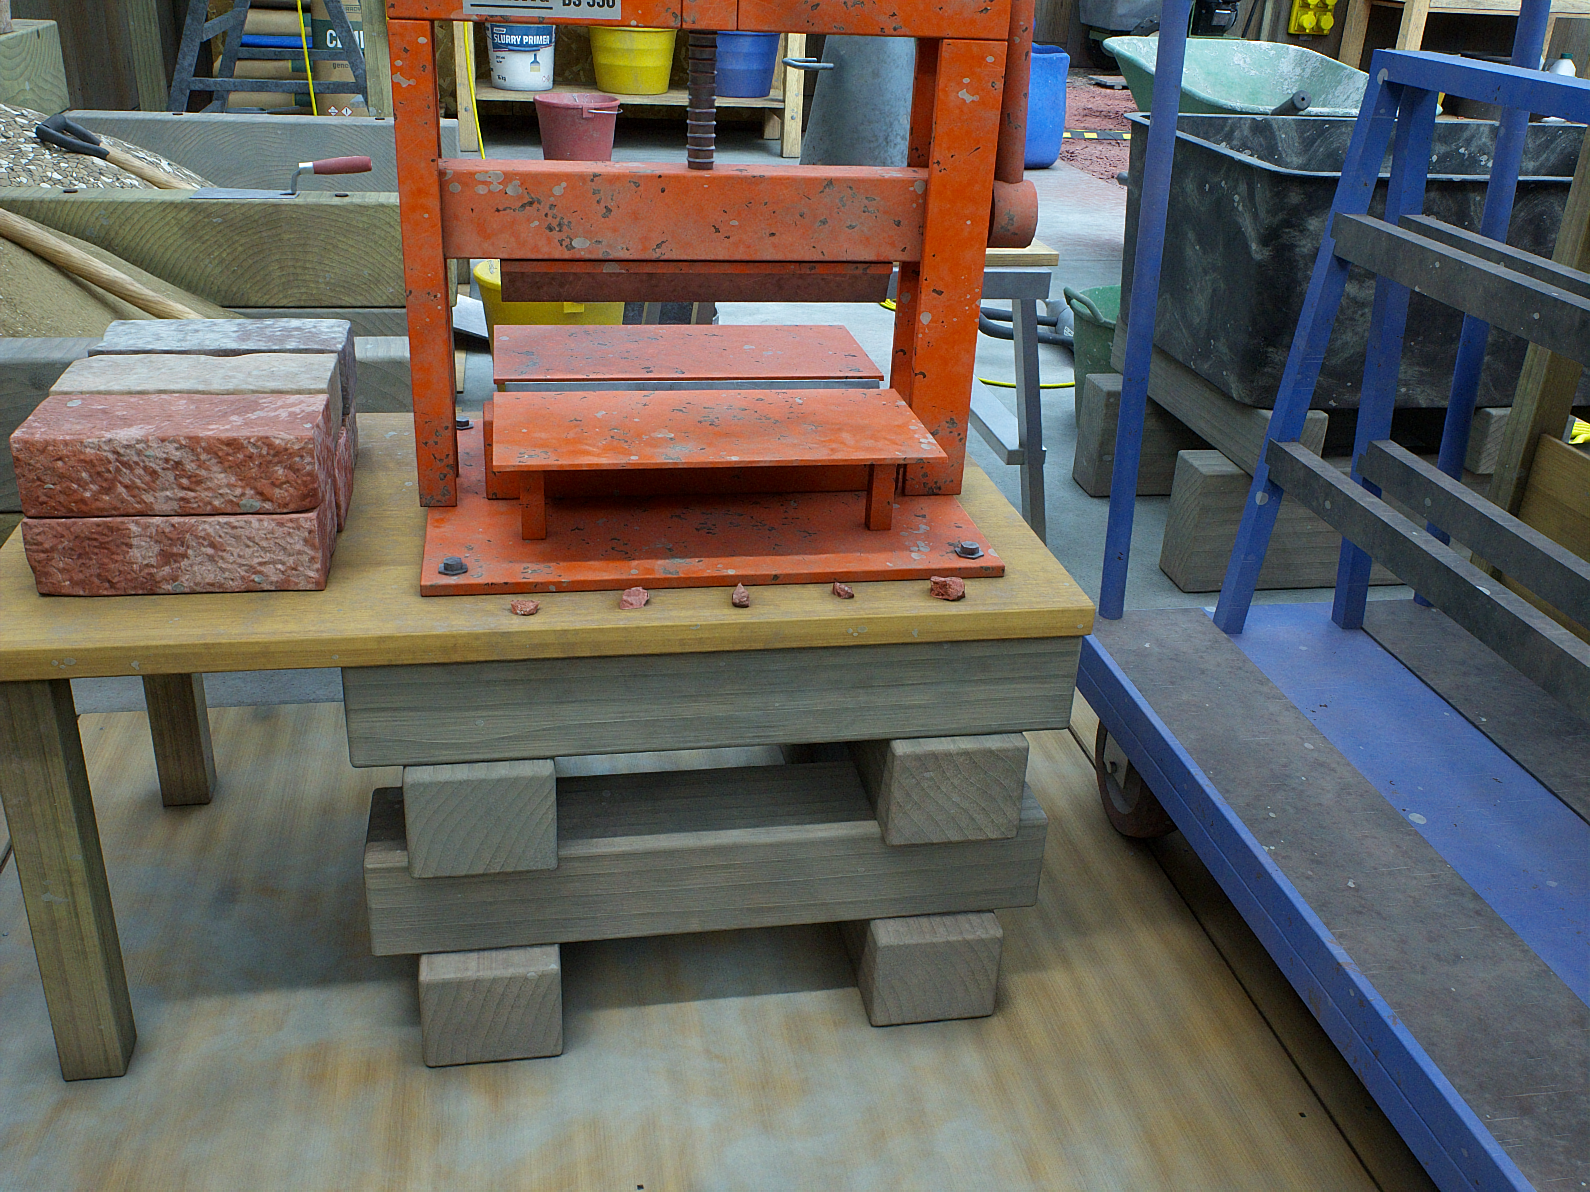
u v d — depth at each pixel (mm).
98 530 1101
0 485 1804
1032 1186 1193
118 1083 1247
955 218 1257
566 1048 1310
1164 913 1529
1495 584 1244
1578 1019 1086
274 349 1294
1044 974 1432
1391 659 1617
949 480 1364
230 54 4632
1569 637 1156
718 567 1199
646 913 1284
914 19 1180
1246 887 1224
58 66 3426
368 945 1423
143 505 1100
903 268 1343
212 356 1268
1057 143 5868
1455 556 1296
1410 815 1333
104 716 1782
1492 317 1240
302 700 1841
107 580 1119
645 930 1292
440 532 1237
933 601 1188
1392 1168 1230
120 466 1085
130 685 1853
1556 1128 985
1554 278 1257
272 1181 1161
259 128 3520
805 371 1373
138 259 2659
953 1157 1217
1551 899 1227
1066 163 6106
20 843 1140
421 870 1188
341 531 1259
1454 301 1289
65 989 1205
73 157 2939
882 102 1998
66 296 2242
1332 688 1548
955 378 1321
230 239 2673
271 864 1532
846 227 1259
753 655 1174
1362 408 1581
